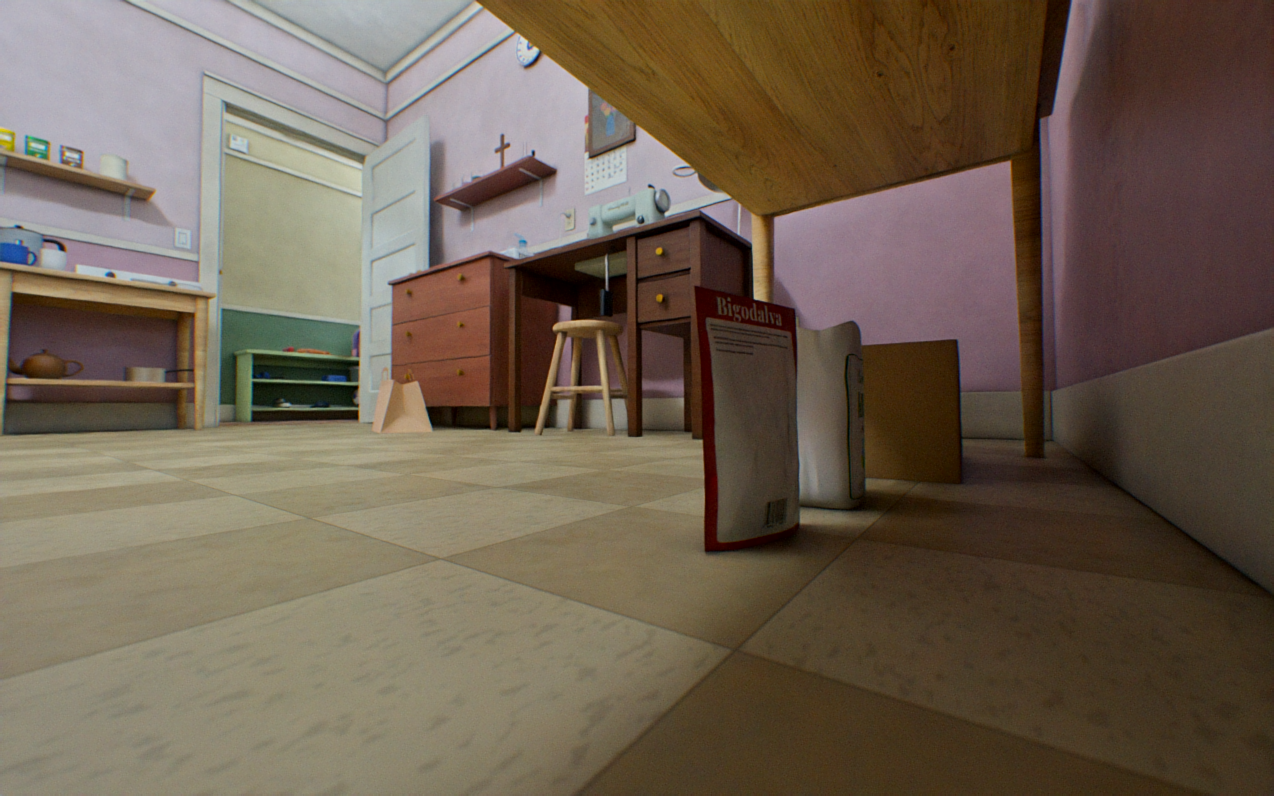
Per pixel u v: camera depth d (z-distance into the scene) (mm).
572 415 2233
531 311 2581
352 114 3726
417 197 3273
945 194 1663
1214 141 368
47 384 2252
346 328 5186
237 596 287
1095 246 830
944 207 1664
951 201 1653
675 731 165
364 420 3693
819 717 172
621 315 2477
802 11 664
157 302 2520
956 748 156
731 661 211
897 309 1742
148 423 2786
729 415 378
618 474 800
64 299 2507
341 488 676
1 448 1441
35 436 2109
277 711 178
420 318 2734
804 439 530
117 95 2729
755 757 153
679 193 2289
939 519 471
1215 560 342
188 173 2961
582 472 828
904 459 718
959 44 727
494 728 167
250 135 4557
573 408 2228
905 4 654
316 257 4974
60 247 2434
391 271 3504
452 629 243
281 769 149
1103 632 235
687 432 2108
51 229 2521
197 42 3009
